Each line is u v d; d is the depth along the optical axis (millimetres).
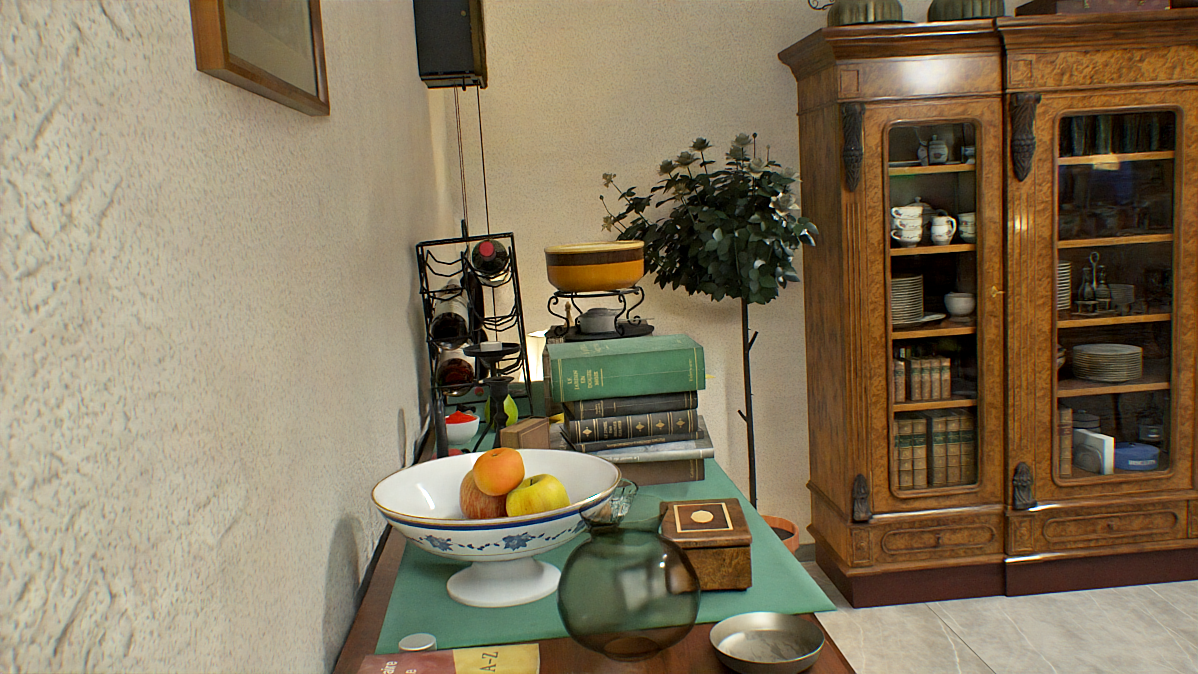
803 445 3639
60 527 500
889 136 3476
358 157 1504
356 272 1415
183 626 657
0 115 471
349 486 1253
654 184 3471
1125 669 2761
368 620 1125
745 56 3434
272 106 996
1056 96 3056
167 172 687
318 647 1028
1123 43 3044
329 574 1103
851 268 3089
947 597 3279
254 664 806
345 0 1487
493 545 1068
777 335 3576
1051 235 3116
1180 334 3182
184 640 657
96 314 559
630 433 1556
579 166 3444
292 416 988
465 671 944
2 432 453
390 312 1728
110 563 554
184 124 730
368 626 1108
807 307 3507
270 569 872
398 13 2183
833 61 3020
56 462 501
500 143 3414
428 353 2302
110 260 583
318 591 1046
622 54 3403
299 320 1047
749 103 3457
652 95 3429
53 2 534
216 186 795
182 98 729
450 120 3392
